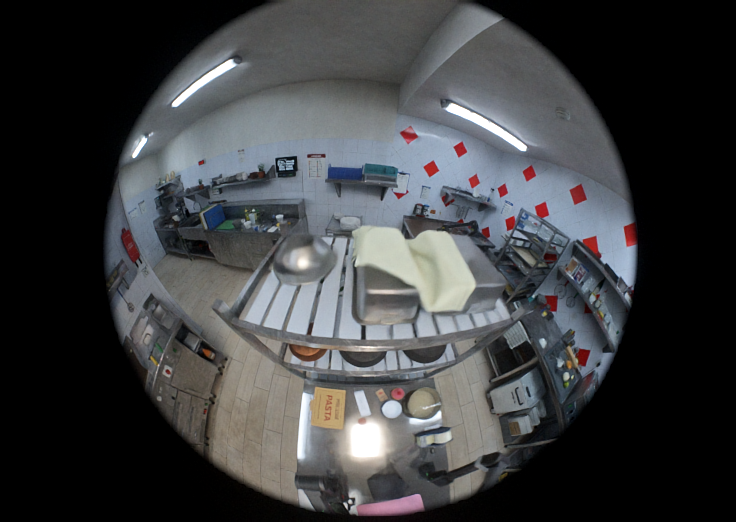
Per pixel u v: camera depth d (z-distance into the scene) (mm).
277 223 1896
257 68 570
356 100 1411
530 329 812
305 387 528
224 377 793
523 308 298
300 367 491
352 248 575
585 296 408
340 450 280
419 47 493
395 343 292
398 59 729
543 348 611
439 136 1690
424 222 2403
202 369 553
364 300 306
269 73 748
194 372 447
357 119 1574
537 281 1102
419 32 313
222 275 1955
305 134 1635
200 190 1593
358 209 2345
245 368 992
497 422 571
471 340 1576
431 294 357
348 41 489
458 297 327
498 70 233
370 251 392
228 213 1889
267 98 1200
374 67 923
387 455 267
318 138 1691
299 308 337
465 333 309
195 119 885
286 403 845
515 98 367
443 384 1138
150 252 1216
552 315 859
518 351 1105
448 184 2113
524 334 809
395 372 525
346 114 1524
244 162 1713
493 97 497
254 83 837
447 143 1741
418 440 314
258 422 569
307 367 498
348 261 510
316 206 2280
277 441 473
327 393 490
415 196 2240
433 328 326
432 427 377
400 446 307
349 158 1891
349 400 510
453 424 727
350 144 1776
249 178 1820
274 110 1342
